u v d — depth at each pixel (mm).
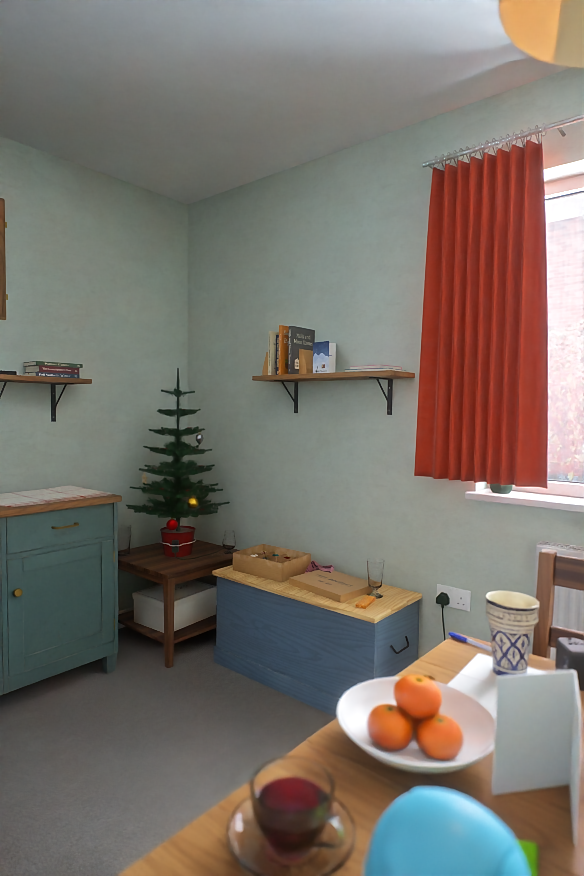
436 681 962
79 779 1811
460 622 2274
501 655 973
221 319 3136
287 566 2486
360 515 2574
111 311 2938
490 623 988
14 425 2581
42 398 2676
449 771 678
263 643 2451
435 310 2227
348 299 2576
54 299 2700
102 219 2875
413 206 2347
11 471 2580
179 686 2424
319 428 2711
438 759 726
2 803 1698
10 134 2466
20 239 2565
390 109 2224
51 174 2661
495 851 383
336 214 2603
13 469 2587
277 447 2894
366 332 2519
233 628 2574
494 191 2060
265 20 1723
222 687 2420
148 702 2289
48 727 2103
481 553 2207
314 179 2679
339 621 2178
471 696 825
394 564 2466
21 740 2019
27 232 2587
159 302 3168
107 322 2923
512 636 957
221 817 636
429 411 2255
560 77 1963
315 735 798
